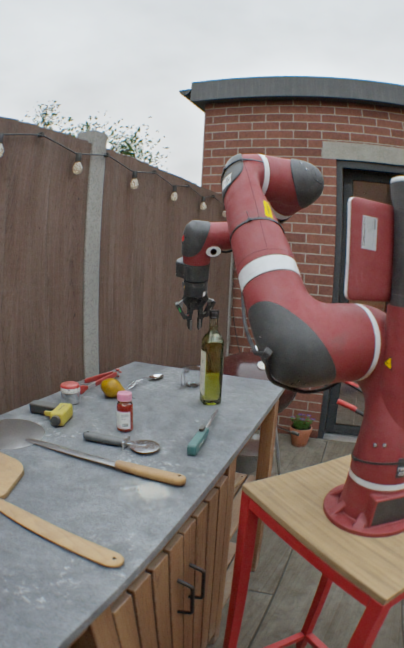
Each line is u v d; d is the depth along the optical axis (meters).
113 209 1.702
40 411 1.106
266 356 0.625
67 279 1.481
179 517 0.692
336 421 3.585
